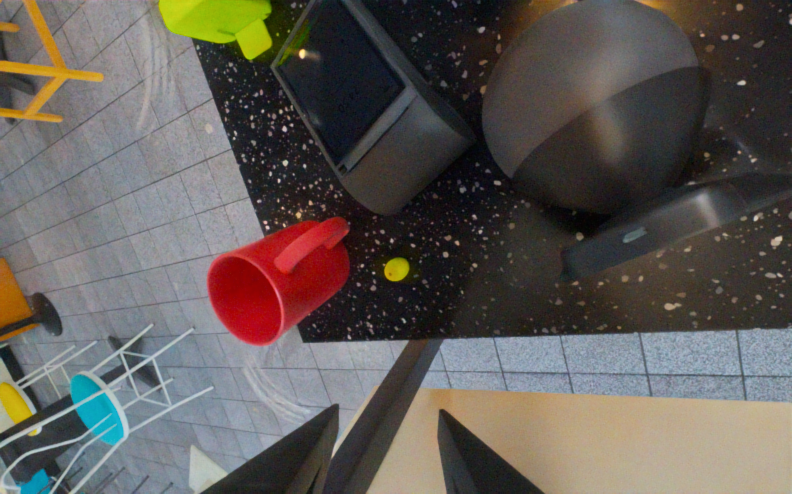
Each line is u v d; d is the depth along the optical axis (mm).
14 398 2077
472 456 86
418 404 374
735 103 198
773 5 182
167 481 2619
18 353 3214
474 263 290
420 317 327
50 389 3127
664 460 245
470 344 1212
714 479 224
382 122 231
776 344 856
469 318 306
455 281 302
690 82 157
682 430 262
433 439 322
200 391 2054
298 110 273
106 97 1659
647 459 249
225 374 1895
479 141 261
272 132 339
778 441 235
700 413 271
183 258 1761
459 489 87
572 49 166
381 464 312
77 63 1681
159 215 1744
